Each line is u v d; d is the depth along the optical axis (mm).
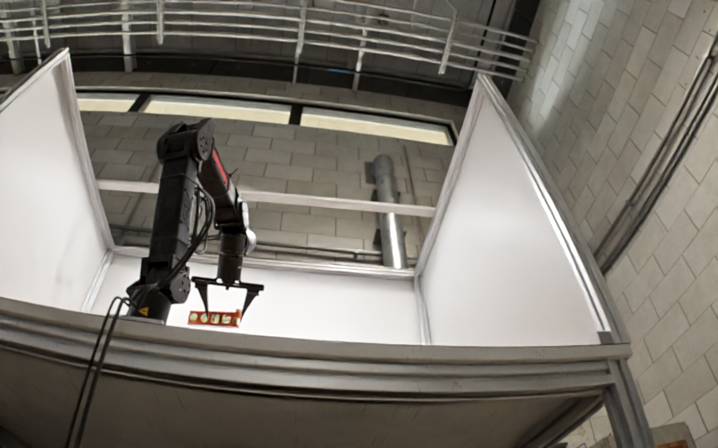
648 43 2540
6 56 4929
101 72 4649
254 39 5304
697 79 2045
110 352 497
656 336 2366
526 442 770
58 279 1335
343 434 719
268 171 3643
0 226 969
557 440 707
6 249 1005
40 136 1135
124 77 4593
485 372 545
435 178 3949
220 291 1732
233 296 1724
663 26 2354
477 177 1337
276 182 3553
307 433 716
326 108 4715
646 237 2596
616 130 2993
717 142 1952
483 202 1275
